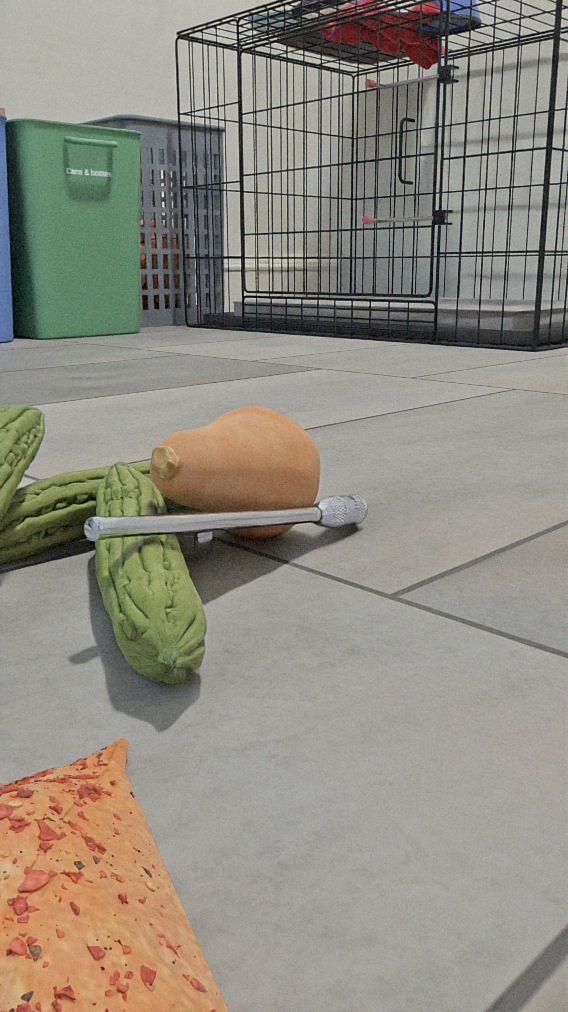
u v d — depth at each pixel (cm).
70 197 165.8
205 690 29.1
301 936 18.4
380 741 25.9
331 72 218.8
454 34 186.1
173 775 24.2
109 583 32.1
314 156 241.6
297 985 17.1
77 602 36.8
